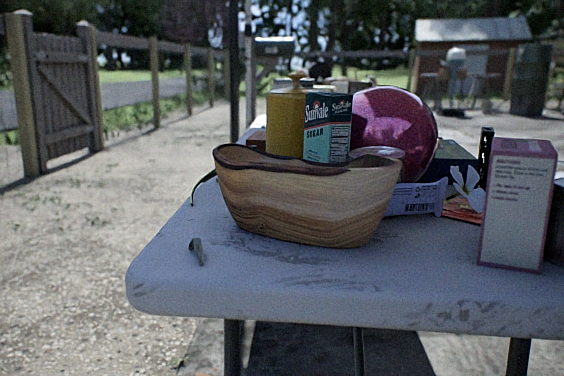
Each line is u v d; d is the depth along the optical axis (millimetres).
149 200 3632
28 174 4342
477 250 612
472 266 564
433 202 725
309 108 811
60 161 5053
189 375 1599
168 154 5502
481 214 736
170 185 4087
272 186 592
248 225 655
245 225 660
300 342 1785
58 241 2796
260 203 614
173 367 1644
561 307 487
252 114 6398
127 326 1896
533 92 9456
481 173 838
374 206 580
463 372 1633
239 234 660
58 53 4712
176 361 1645
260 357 1694
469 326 498
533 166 523
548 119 9009
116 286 2231
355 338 850
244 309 518
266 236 649
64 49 4900
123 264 2474
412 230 683
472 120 8888
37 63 4399
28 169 4331
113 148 5856
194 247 572
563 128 7763
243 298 515
